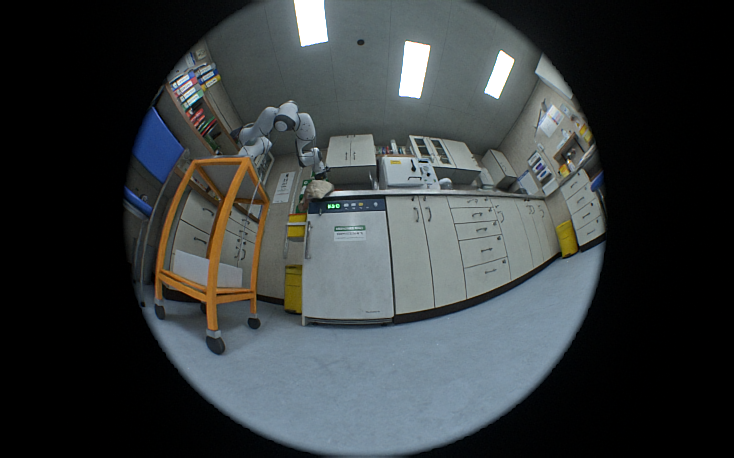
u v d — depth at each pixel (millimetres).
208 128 675
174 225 395
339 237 912
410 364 299
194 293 213
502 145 1766
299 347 414
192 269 271
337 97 1390
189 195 489
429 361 292
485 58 639
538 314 225
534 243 850
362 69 1080
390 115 1655
